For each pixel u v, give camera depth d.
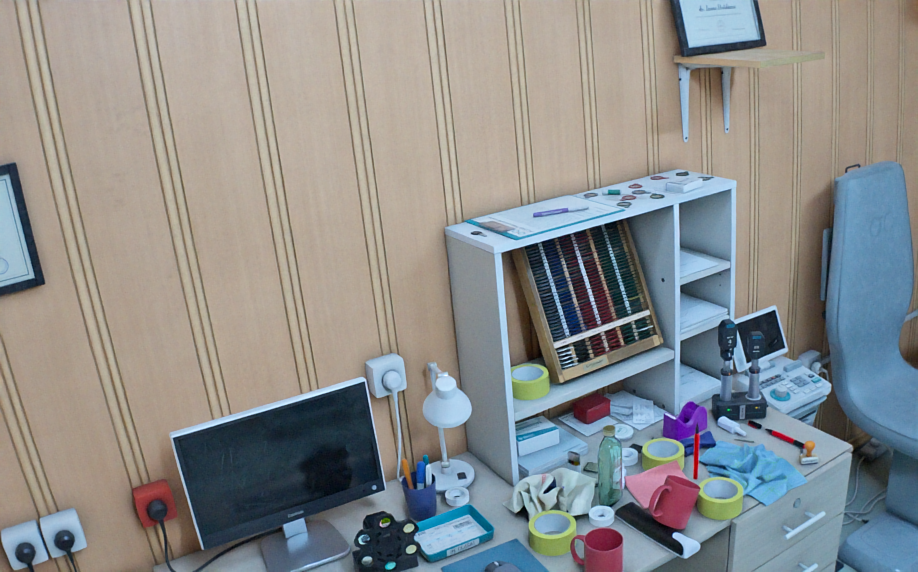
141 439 1.767
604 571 1.614
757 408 2.155
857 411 2.597
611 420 2.257
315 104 1.768
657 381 2.275
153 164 1.634
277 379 1.892
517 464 2.004
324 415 1.810
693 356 2.432
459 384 2.145
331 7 1.727
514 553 1.769
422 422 2.119
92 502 1.745
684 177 2.130
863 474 3.048
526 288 2.072
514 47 1.969
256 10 1.655
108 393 1.706
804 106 2.540
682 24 2.133
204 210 1.710
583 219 1.915
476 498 1.989
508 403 1.940
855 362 2.645
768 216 2.577
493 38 1.935
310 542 1.868
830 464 1.923
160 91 1.602
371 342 1.987
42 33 1.465
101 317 1.659
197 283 1.743
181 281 1.728
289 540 1.882
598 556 1.604
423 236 1.982
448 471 2.063
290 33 1.700
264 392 1.884
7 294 1.553
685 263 2.212
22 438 1.638
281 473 1.791
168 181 1.658
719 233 2.211
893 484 2.664
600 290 2.151
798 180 2.611
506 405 1.942
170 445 1.803
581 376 2.102
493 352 1.932
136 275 1.674
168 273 1.707
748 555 1.830
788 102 2.497
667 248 2.102
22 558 1.621
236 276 1.782
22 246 1.533
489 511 1.933
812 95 2.548
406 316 2.016
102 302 1.654
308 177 1.804
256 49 1.675
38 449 1.658
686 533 1.760
